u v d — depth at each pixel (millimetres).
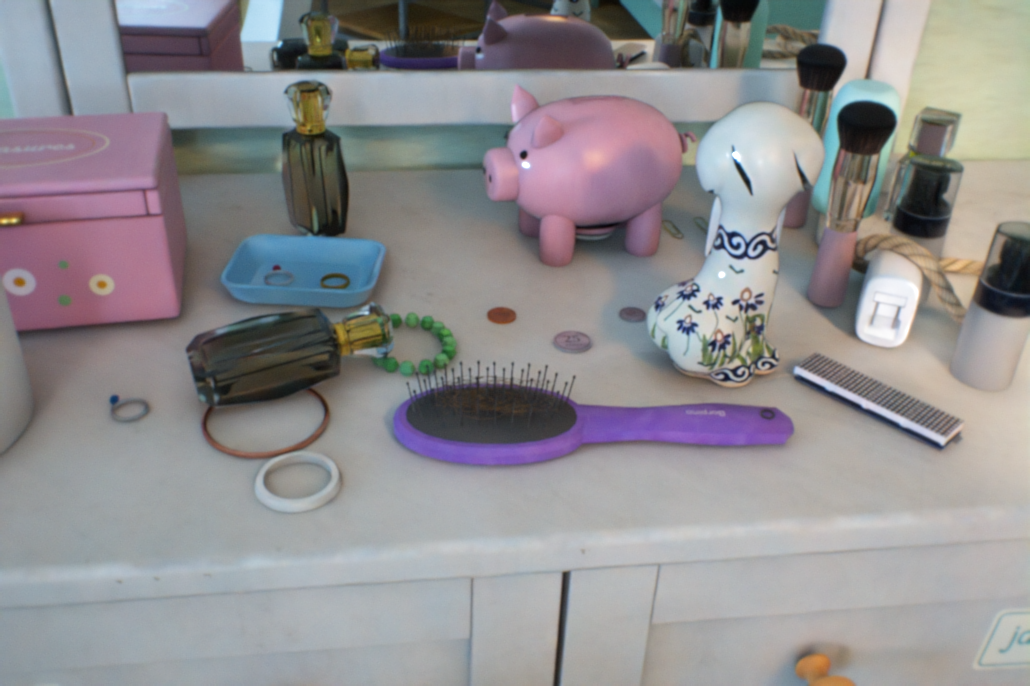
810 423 551
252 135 828
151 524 467
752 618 537
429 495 490
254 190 791
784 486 505
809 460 523
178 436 523
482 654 513
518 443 510
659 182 677
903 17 787
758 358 581
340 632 492
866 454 529
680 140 722
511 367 589
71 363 577
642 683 555
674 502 492
